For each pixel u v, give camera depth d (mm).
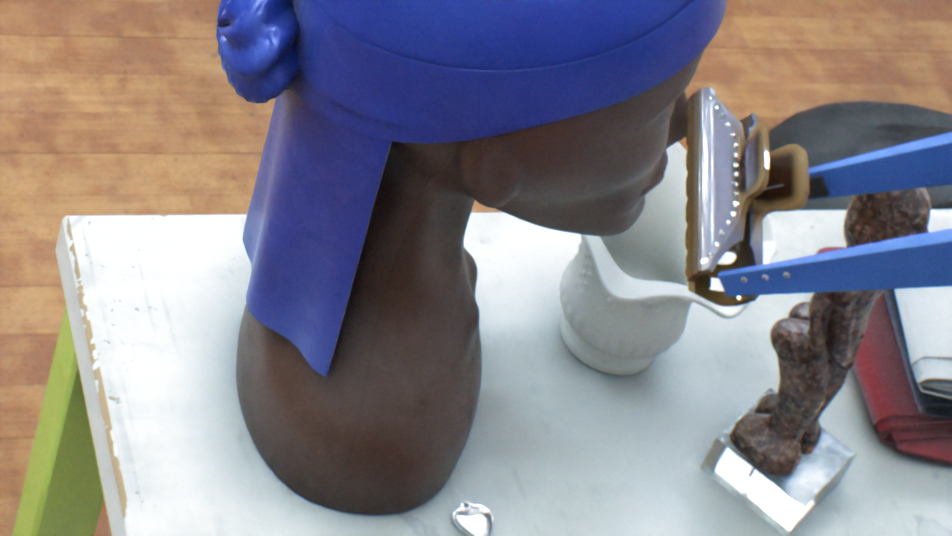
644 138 1014
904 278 852
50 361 2214
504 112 968
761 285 884
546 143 989
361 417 1095
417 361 1101
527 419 1202
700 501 1185
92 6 2643
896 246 849
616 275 1172
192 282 1224
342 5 973
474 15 947
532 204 1035
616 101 975
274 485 1129
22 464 2110
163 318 1199
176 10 2673
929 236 844
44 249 2327
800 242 1363
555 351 1246
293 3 1015
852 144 2710
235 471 1131
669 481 1191
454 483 1157
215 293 1222
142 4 2667
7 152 2424
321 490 1118
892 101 2855
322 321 1073
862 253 856
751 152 909
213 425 1150
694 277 897
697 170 922
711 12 986
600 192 1036
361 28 968
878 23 2981
